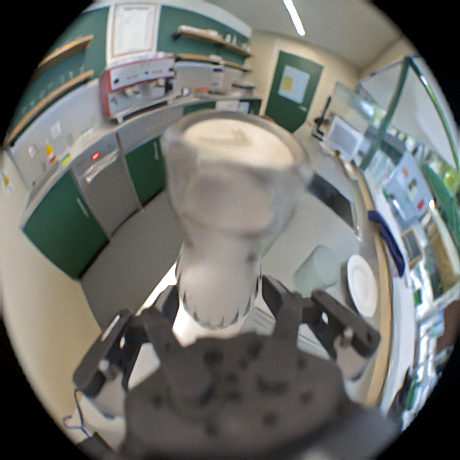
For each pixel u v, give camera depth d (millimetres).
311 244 340
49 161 384
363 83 908
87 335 470
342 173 722
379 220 407
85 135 656
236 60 1800
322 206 444
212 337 57
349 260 312
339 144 919
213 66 1541
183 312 214
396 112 611
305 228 367
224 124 51
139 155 1017
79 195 608
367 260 352
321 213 421
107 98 572
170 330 51
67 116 376
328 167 665
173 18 489
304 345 203
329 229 387
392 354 117
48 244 389
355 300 250
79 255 741
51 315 218
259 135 50
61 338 211
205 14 653
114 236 1169
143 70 600
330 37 596
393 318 188
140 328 62
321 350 181
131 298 926
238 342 52
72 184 514
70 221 583
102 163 730
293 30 909
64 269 580
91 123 687
